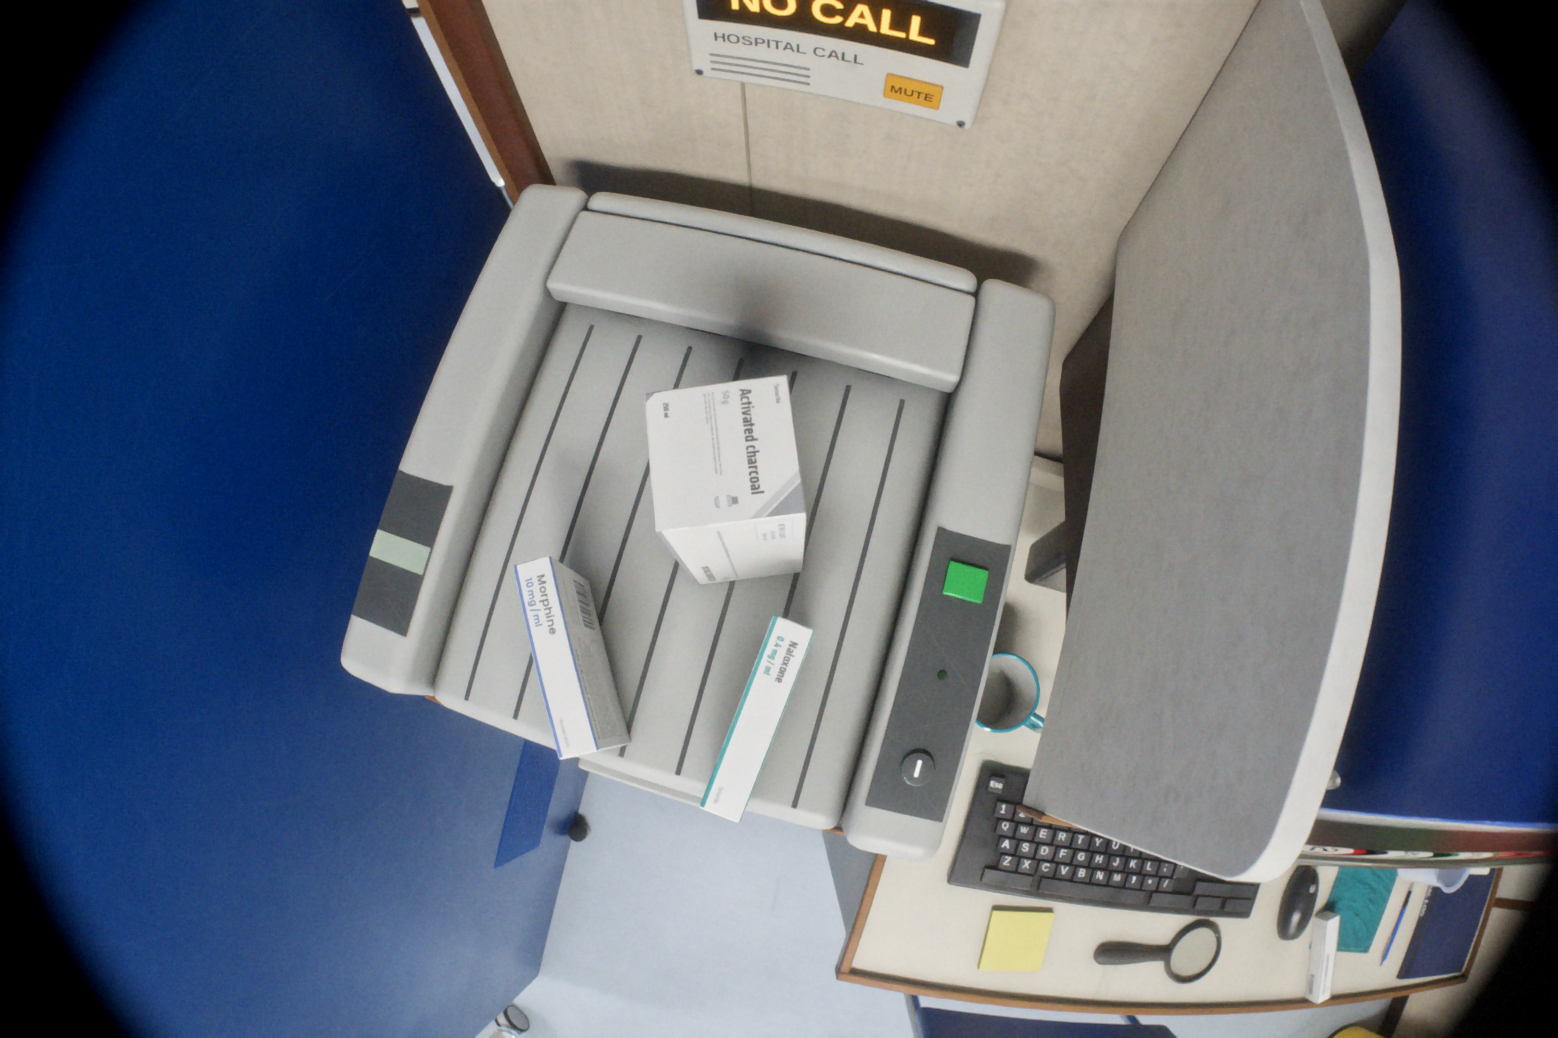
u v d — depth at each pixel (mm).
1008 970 744
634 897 1464
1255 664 197
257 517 415
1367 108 201
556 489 455
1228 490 244
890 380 469
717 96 439
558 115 487
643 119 477
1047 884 758
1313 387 193
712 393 322
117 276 241
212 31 231
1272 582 199
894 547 446
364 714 604
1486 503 133
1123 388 396
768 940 1442
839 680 429
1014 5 306
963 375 439
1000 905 773
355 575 555
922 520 451
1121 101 343
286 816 487
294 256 382
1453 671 134
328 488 493
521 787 1090
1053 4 296
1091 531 399
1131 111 347
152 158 234
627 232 457
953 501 416
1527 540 113
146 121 218
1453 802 117
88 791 261
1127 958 734
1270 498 212
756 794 414
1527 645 106
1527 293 116
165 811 335
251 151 307
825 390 468
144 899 302
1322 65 184
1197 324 301
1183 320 319
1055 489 878
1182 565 271
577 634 377
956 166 448
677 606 439
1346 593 159
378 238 464
